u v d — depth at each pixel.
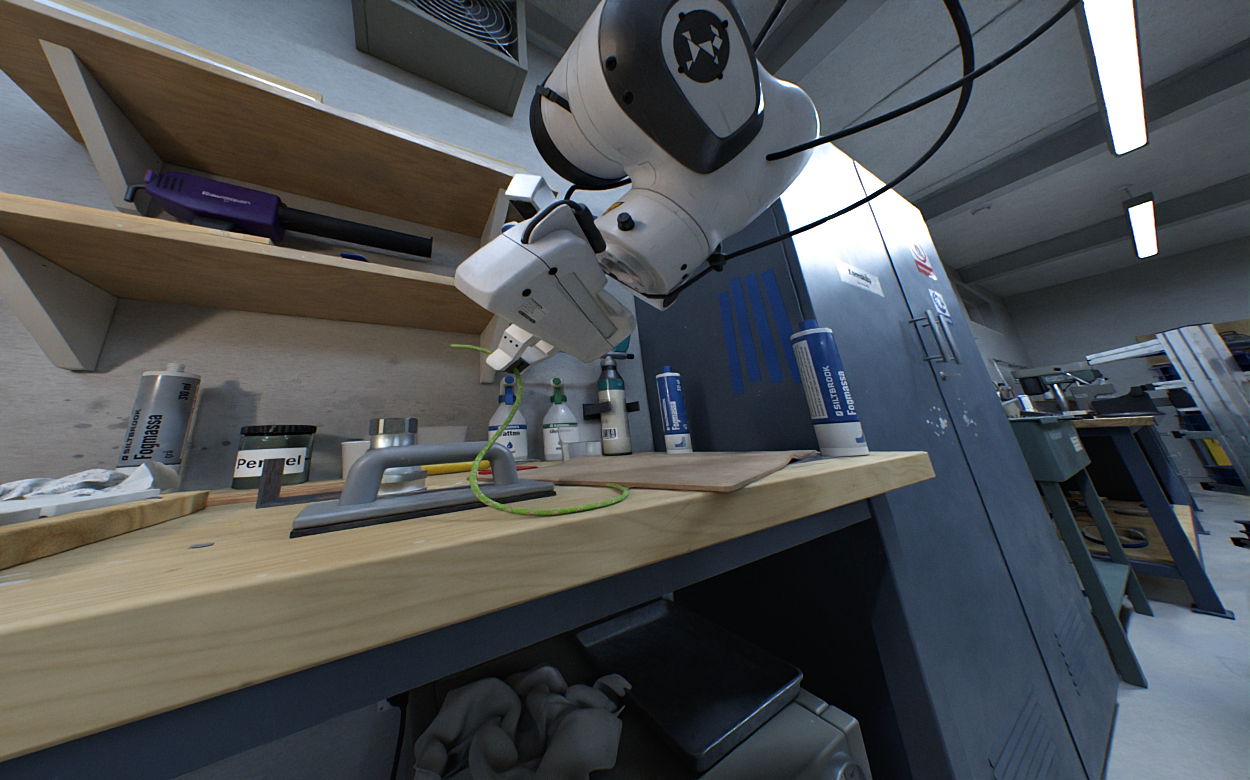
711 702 0.409
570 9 1.254
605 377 0.812
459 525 0.167
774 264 0.655
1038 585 0.761
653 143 0.198
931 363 0.818
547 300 0.206
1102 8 1.147
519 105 1.054
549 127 0.251
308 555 0.131
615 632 0.563
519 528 0.155
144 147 0.540
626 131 0.197
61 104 0.482
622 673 0.469
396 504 0.188
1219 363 0.823
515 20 0.939
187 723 0.121
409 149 0.587
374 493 0.203
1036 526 0.879
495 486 0.241
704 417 0.785
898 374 0.700
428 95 0.896
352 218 0.713
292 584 0.113
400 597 0.126
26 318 0.408
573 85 0.199
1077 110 1.804
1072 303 4.138
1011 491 0.857
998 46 1.468
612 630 0.563
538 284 0.187
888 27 1.372
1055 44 1.474
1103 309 3.951
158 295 0.511
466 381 0.735
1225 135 2.034
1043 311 4.324
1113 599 1.021
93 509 0.195
